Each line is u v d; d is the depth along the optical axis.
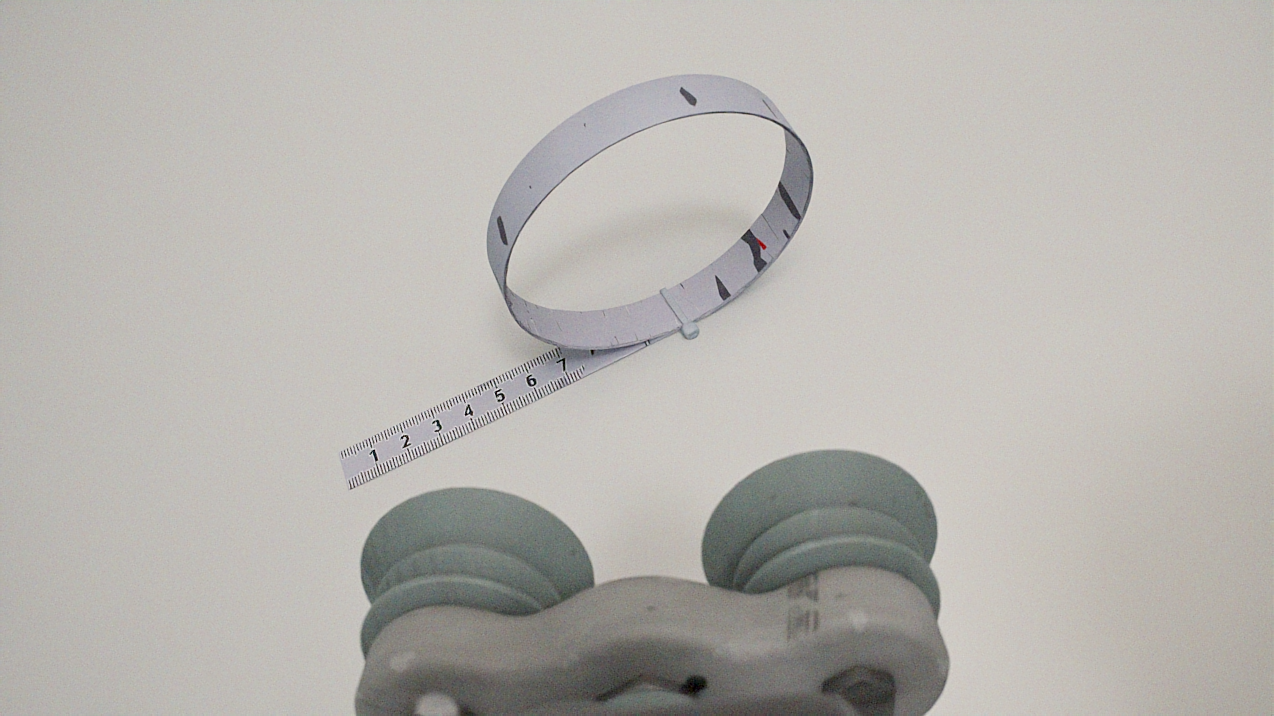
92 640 0.240
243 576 0.241
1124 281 0.237
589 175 0.282
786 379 0.241
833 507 0.109
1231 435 0.214
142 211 0.310
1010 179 0.257
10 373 0.288
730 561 0.118
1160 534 0.207
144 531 0.252
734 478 0.231
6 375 0.288
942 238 0.252
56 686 0.235
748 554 0.112
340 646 0.228
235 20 0.349
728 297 0.249
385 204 0.291
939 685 0.100
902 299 0.246
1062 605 0.204
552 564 0.118
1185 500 0.209
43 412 0.278
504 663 0.098
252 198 0.303
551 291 0.265
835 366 0.240
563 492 0.237
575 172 0.284
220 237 0.298
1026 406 0.227
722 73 0.292
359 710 0.100
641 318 0.252
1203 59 0.265
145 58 0.349
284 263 0.287
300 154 0.308
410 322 0.269
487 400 0.252
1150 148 0.254
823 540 0.103
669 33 0.304
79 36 0.366
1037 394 0.227
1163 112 0.259
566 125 0.186
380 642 0.102
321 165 0.304
